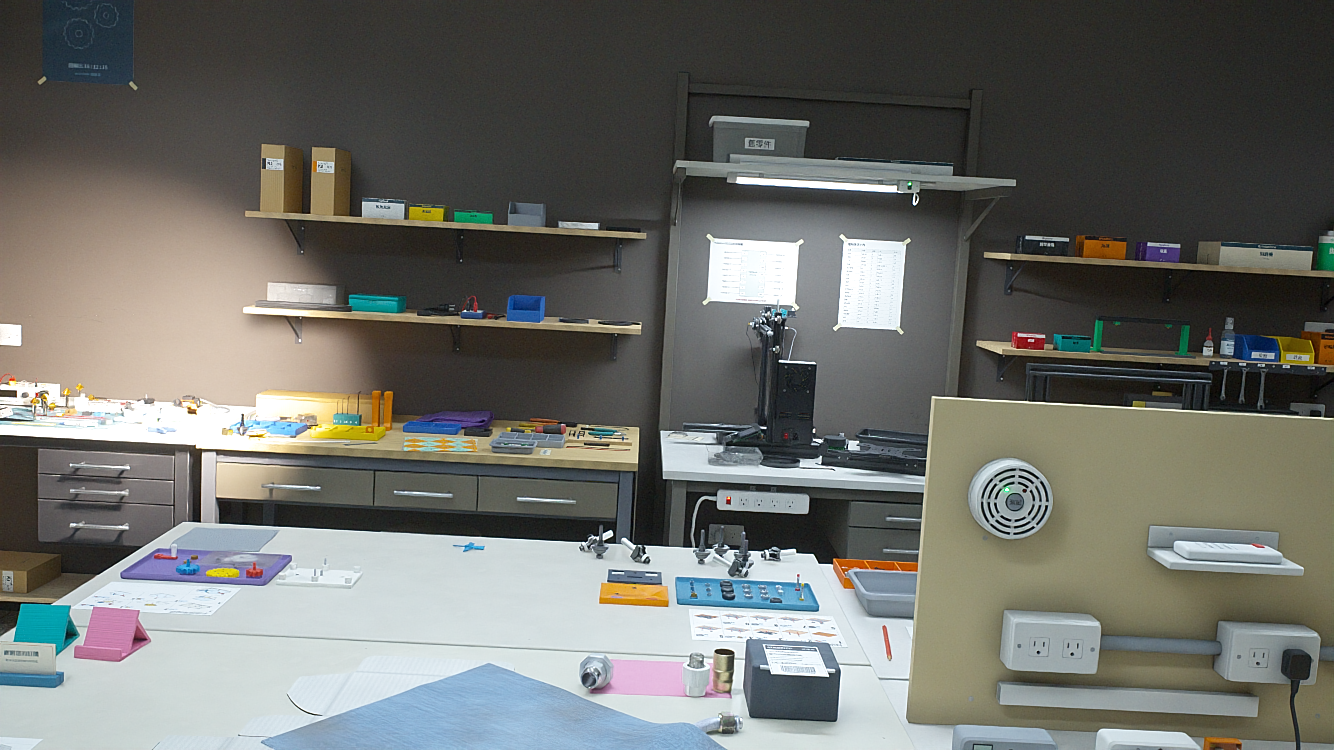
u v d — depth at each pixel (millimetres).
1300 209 4136
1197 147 4109
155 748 1448
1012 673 1706
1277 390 4203
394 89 4056
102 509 3611
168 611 1947
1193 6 4058
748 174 3724
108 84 4043
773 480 3453
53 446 3598
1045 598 1695
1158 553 1654
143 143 4065
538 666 1797
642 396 4179
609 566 2354
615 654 1866
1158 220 4134
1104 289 4158
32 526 4202
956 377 4138
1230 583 1696
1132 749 1522
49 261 4104
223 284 4119
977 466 1673
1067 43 4066
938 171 3801
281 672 1717
